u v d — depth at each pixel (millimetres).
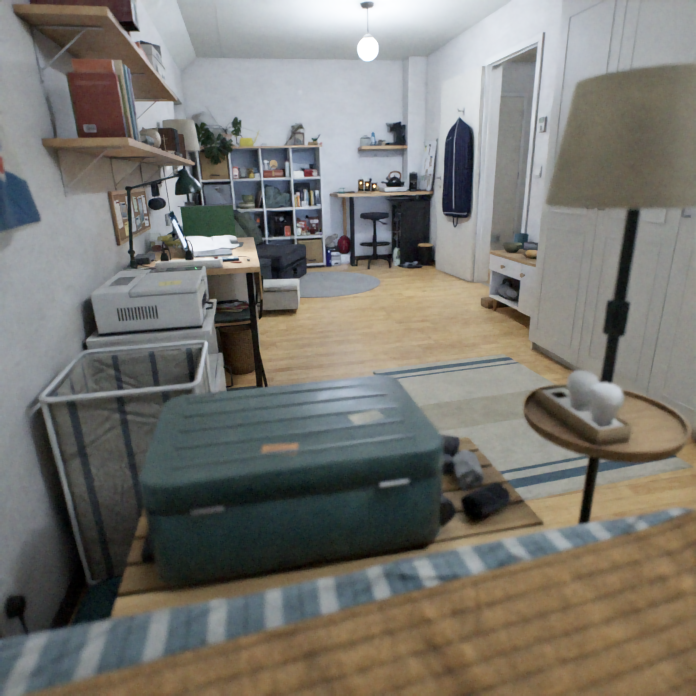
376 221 6743
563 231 2766
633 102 742
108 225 2098
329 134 6269
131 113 1682
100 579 1378
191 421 962
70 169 1692
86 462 1264
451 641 584
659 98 724
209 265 2170
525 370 2883
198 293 1695
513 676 542
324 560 873
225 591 834
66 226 1603
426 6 4206
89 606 1206
